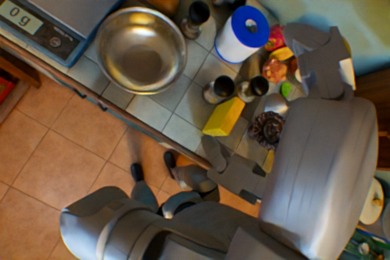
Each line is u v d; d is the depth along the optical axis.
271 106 0.545
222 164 0.149
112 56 0.423
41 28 0.366
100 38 0.369
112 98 0.431
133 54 0.448
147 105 0.455
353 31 0.505
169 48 0.459
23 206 1.060
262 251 0.084
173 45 0.450
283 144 0.096
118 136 1.252
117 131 1.252
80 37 0.390
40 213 1.085
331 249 0.081
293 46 0.138
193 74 0.495
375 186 0.958
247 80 0.545
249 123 0.538
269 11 0.588
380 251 1.393
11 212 1.039
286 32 0.146
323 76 0.100
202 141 0.183
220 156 0.155
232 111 0.405
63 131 1.153
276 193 0.093
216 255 0.106
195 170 0.761
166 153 1.323
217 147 0.163
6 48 0.942
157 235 0.147
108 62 0.413
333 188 0.075
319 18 0.525
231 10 0.545
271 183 0.097
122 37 0.430
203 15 0.418
